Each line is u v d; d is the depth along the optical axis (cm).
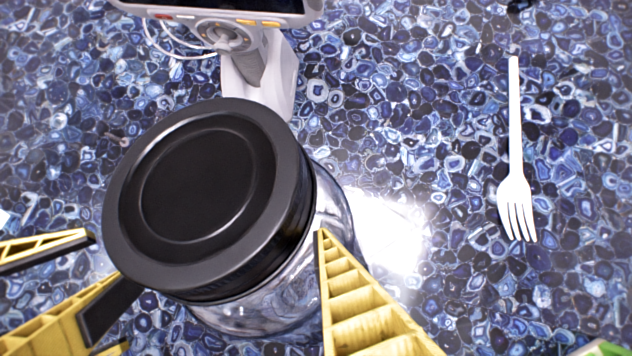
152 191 11.8
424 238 38.3
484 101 40.9
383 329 6.5
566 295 36.4
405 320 6.0
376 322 6.5
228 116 12.7
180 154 12.3
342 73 42.6
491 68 41.7
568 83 40.8
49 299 39.2
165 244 10.7
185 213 11.0
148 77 43.9
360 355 5.3
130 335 38.0
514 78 40.5
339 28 43.8
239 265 9.7
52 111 43.8
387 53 42.8
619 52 41.2
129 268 10.4
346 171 40.2
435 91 41.5
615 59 41.1
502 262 37.4
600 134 39.4
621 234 37.3
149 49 44.7
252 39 28.2
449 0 43.7
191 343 37.5
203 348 37.3
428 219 38.7
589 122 39.8
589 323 35.7
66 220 40.9
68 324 9.4
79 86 44.2
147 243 10.8
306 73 42.9
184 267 10.0
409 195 39.3
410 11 43.7
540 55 41.7
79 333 9.8
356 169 40.2
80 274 39.6
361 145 40.7
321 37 43.7
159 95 43.4
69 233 13.1
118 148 42.3
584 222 37.7
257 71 35.8
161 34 45.0
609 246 37.1
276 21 25.4
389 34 43.3
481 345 35.9
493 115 40.6
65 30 45.9
